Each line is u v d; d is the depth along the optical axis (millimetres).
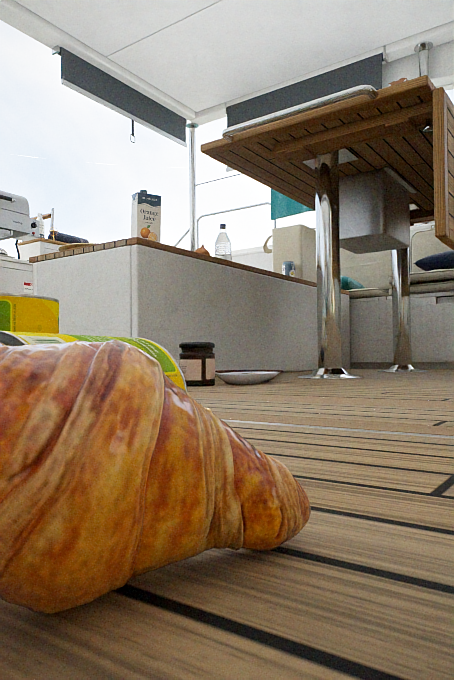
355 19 3249
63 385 123
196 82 3956
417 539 185
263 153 1688
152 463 126
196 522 141
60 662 112
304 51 3575
